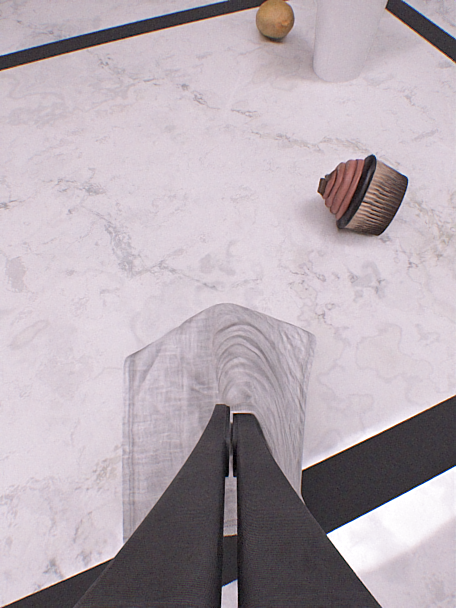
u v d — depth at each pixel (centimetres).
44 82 48.3
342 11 39.2
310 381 28.6
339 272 33.2
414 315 31.0
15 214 37.5
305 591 5.4
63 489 25.5
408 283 32.4
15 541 24.0
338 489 25.0
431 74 46.8
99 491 25.4
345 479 25.3
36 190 39.0
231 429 11.5
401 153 40.1
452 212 36.0
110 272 33.8
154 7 57.0
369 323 30.8
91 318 31.7
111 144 42.0
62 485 25.6
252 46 50.8
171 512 7.2
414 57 48.7
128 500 25.0
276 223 36.0
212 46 51.1
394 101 44.4
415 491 24.8
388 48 49.9
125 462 26.1
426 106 43.8
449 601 21.9
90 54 51.1
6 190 39.1
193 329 29.7
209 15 55.2
